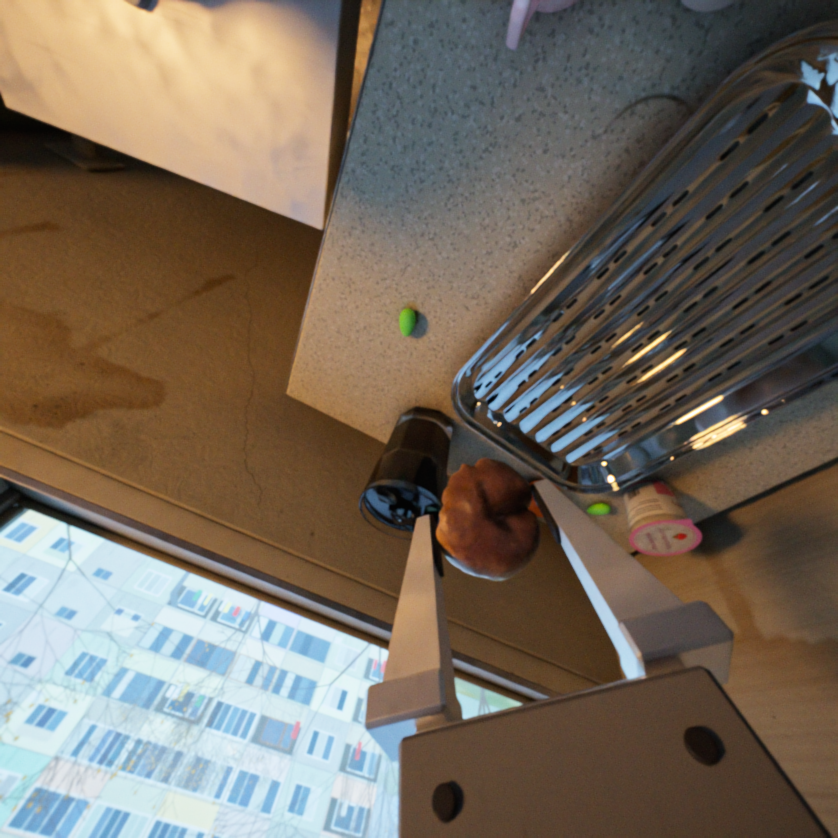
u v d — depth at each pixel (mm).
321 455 483
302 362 404
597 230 247
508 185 258
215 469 404
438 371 375
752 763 70
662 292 279
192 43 325
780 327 280
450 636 411
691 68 205
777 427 339
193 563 389
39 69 363
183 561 387
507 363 347
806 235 242
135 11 319
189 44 326
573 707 87
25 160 599
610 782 74
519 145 242
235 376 504
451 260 300
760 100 206
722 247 257
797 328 281
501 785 79
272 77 330
